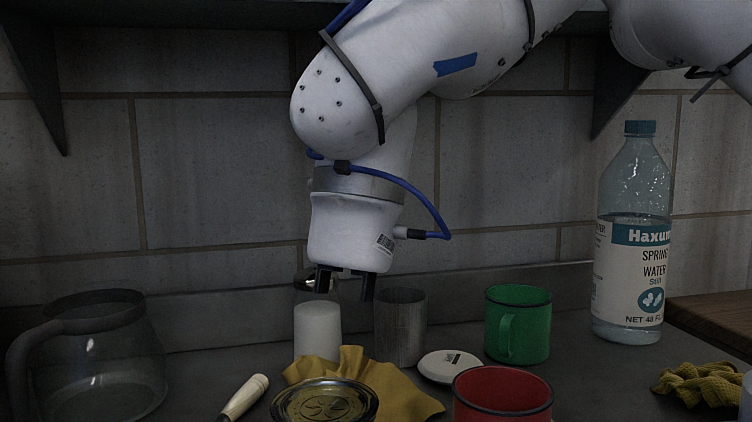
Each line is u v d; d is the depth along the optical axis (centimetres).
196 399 64.3
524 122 84.8
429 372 66.8
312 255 46.0
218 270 77.7
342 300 80.7
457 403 48.7
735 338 82.1
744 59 31.1
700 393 60.9
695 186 94.2
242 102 74.6
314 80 40.0
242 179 76.3
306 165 78.1
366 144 41.3
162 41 71.0
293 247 79.7
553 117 85.8
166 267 76.0
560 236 89.7
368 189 43.4
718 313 88.7
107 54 69.7
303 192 78.6
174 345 76.1
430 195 83.2
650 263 74.5
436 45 37.5
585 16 63.8
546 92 84.7
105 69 70.0
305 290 65.4
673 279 96.6
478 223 85.9
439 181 83.2
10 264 71.3
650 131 74.2
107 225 73.3
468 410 47.2
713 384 58.5
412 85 38.5
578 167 88.3
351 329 81.9
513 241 87.9
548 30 42.9
